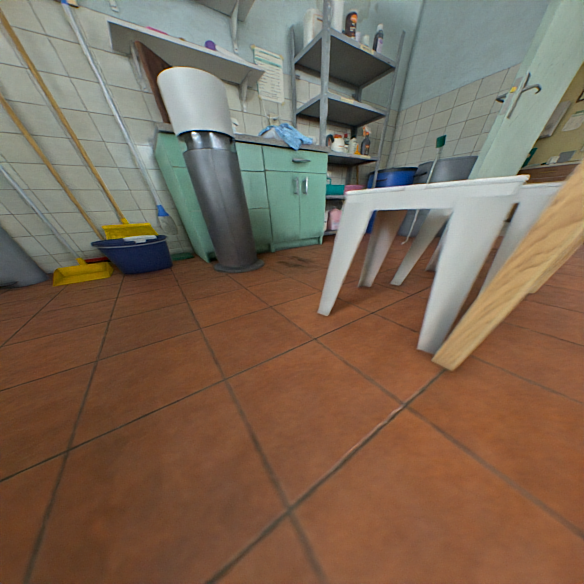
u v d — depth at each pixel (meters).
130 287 0.950
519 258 0.257
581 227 0.210
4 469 0.277
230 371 0.429
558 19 0.831
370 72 1.472
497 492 0.235
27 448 0.302
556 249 0.230
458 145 1.749
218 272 1.121
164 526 0.221
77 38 0.891
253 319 0.627
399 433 0.300
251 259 1.131
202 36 1.078
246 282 0.948
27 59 0.822
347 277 0.955
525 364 0.413
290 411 0.339
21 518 0.231
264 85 1.321
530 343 0.472
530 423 0.305
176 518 0.226
